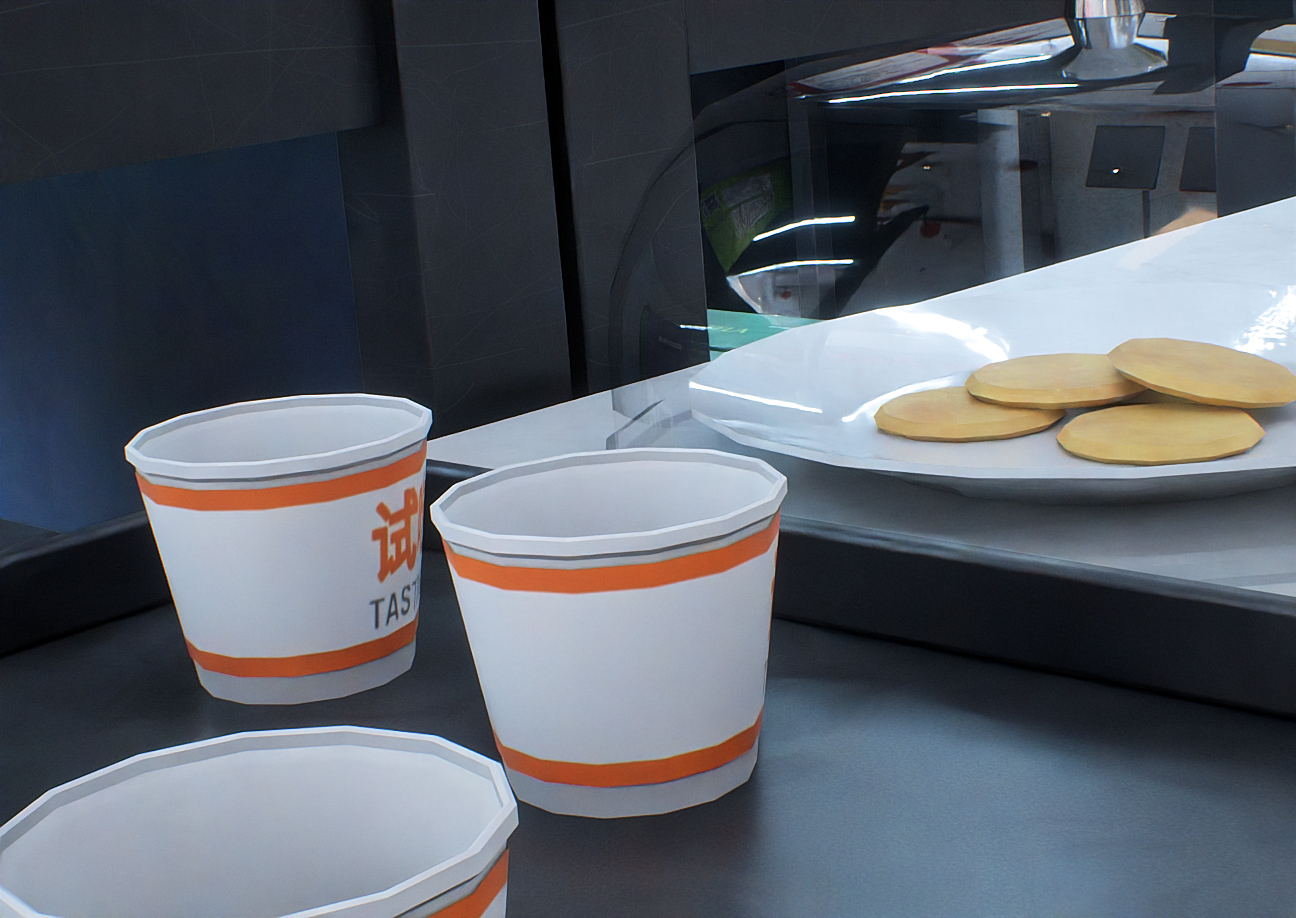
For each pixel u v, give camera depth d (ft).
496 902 0.728
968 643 1.244
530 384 2.061
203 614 1.257
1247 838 0.998
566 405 1.995
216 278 2.342
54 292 2.561
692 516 1.159
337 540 1.233
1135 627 1.170
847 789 1.085
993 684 1.207
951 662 1.245
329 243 2.202
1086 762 1.094
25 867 0.743
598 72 2.075
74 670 1.347
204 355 2.388
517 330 2.043
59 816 0.769
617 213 2.111
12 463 2.710
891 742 1.138
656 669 1.045
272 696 1.261
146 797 0.793
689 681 1.055
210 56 1.824
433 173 1.956
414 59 1.928
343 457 1.218
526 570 1.034
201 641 1.268
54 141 1.737
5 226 2.601
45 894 0.750
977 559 1.229
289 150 2.212
